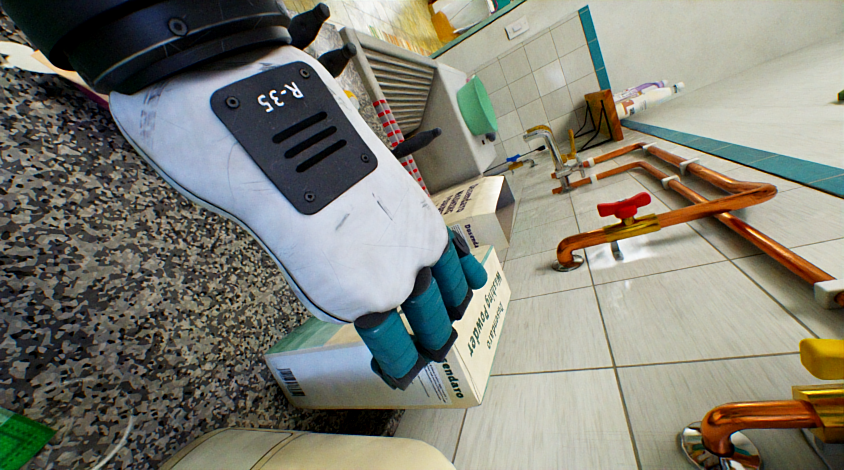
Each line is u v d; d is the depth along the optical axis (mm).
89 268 209
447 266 132
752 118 760
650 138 985
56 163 208
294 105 87
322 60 355
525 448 251
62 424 179
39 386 176
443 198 527
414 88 1086
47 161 205
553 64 1653
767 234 353
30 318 180
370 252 98
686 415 221
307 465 154
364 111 588
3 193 184
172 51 69
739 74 1365
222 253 290
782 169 461
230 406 259
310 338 280
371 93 700
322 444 169
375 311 99
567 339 343
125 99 74
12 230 183
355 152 99
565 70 1646
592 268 451
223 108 77
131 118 75
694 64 1462
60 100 219
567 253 476
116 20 62
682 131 927
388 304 102
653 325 308
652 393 247
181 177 80
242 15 73
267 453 176
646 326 311
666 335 291
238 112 78
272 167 84
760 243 324
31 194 194
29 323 179
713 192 497
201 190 82
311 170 89
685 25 1415
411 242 109
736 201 375
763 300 278
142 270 234
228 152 80
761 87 994
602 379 278
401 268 105
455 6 4980
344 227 94
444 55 1825
